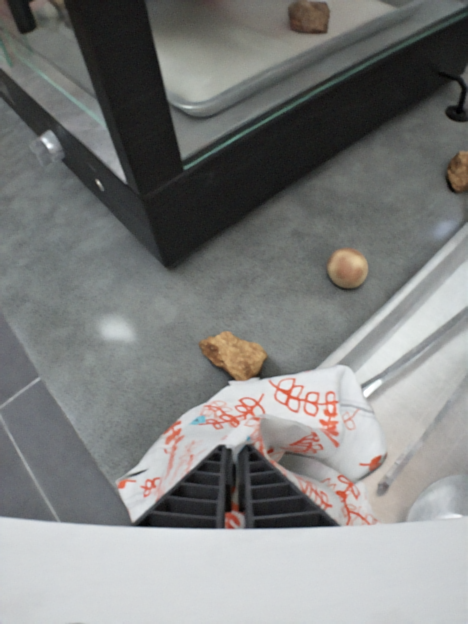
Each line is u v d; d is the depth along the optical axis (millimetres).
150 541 79
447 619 55
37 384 1430
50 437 1332
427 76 486
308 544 77
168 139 323
